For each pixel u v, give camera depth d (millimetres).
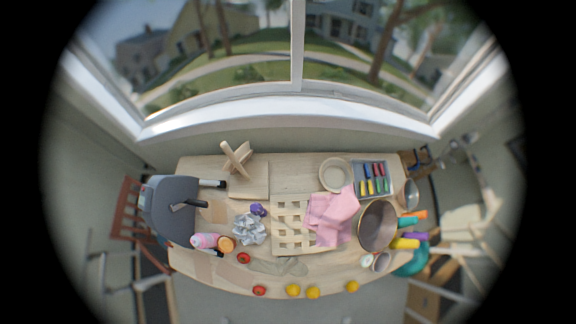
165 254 828
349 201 449
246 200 555
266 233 488
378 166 602
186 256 393
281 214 498
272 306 680
